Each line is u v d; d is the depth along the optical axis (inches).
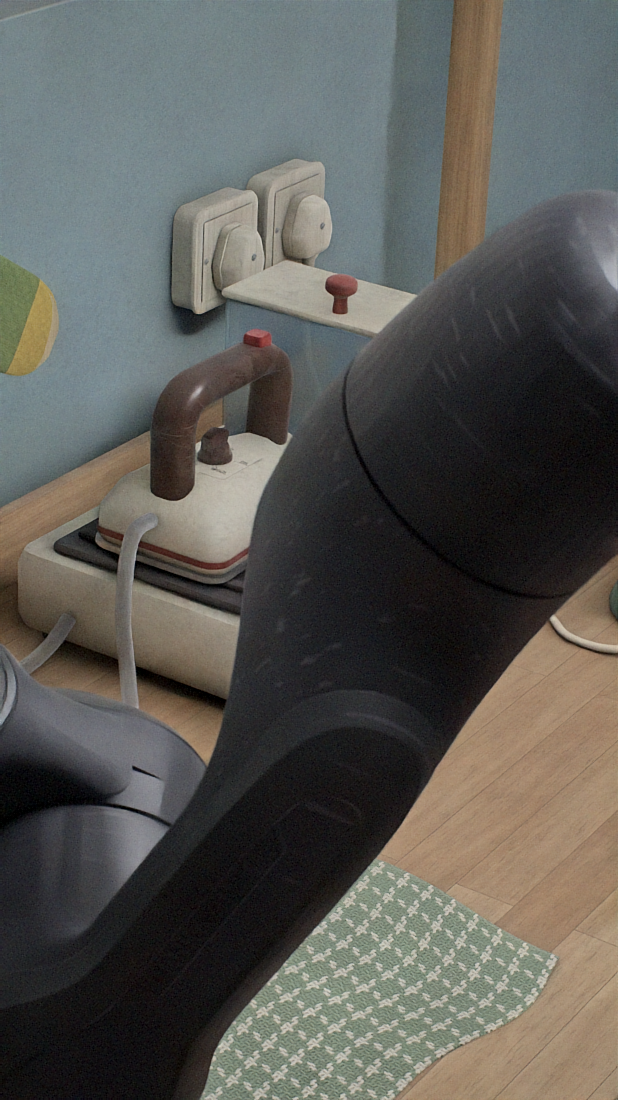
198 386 68.74
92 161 75.37
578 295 31.25
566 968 60.18
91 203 75.91
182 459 68.87
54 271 75.30
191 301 80.34
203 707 70.33
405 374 32.73
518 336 31.57
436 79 91.39
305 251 83.47
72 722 39.19
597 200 32.28
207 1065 37.60
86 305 77.14
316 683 33.78
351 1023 57.80
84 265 76.48
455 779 67.58
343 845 34.75
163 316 80.82
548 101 99.32
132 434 81.20
